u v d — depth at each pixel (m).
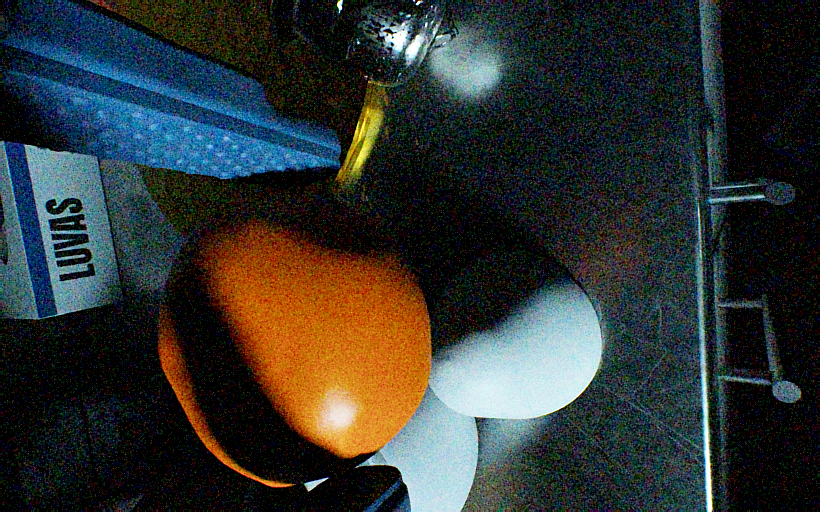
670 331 0.175
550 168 0.192
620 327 0.185
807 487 0.887
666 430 0.180
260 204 0.100
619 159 0.177
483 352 0.161
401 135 0.232
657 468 0.184
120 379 0.474
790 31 0.810
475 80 0.205
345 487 0.103
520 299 0.176
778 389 0.222
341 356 0.089
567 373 0.176
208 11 0.294
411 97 0.226
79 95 0.061
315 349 0.088
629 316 0.182
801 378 0.870
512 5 0.191
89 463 0.557
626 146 0.174
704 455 0.174
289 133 0.097
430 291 0.235
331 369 0.089
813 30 0.792
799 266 0.849
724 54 0.868
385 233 0.109
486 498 0.233
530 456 0.216
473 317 0.170
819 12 0.784
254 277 0.091
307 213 0.100
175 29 0.318
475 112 0.208
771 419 0.906
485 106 0.204
